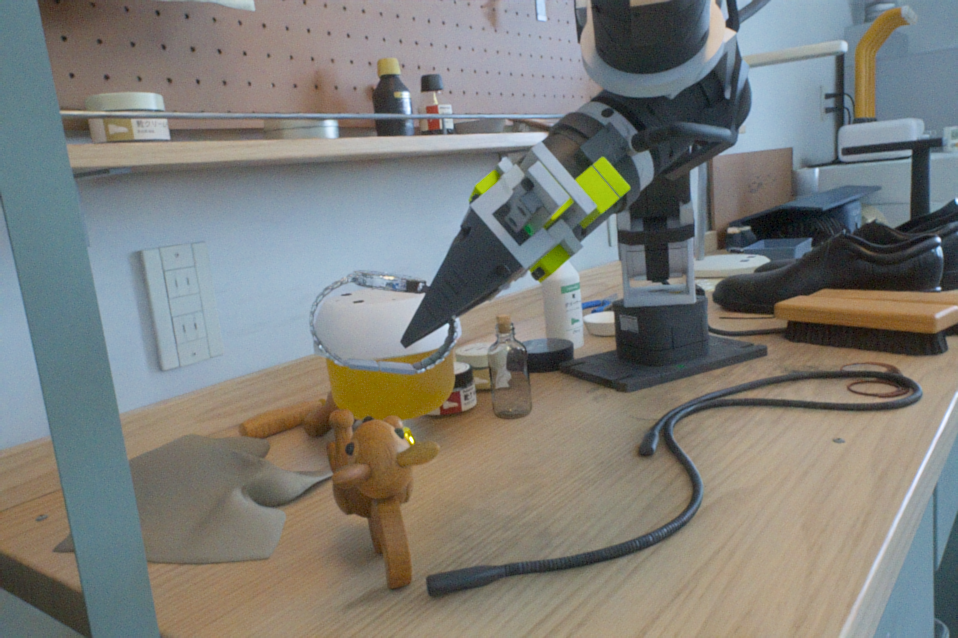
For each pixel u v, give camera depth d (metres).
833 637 0.375
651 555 0.466
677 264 0.823
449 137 0.946
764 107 2.229
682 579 0.437
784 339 0.952
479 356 0.838
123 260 0.750
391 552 0.436
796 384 0.770
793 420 0.671
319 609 0.443
